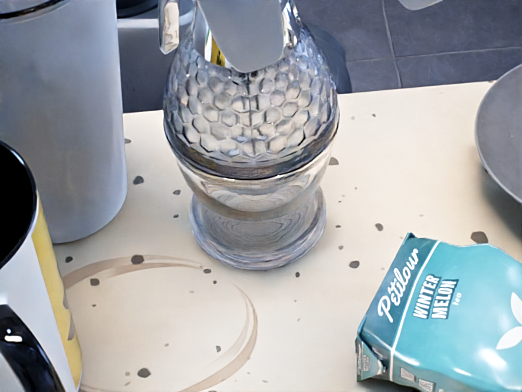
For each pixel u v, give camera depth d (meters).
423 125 0.626
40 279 0.453
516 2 1.974
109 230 0.589
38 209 0.445
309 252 0.576
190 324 0.552
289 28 0.485
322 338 0.544
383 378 0.516
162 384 0.532
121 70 0.837
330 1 1.995
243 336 0.546
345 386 0.527
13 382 0.467
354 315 0.551
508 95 0.590
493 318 0.503
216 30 0.379
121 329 0.551
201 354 0.541
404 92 0.642
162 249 0.580
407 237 0.536
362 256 0.573
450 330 0.500
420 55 1.904
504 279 0.517
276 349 0.541
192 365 0.537
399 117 0.631
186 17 0.820
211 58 0.486
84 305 0.561
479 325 0.499
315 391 0.526
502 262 0.521
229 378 0.532
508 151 0.566
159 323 0.553
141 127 0.634
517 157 0.564
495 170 0.559
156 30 0.818
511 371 0.488
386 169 0.608
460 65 1.884
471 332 0.497
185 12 0.821
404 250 0.530
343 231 0.583
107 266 0.575
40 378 0.419
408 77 1.872
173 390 0.529
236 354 0.540
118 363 0.540
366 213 0.590
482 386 0.483
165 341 0.546
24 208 0.475
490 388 0.483
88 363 0.540
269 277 0.567
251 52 0.385
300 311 0.554
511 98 0.589
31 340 0.420
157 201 0.600
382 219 0.587
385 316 0.508
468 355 0.491
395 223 0.585
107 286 0.567
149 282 0.568
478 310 0.505
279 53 0.388
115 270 0.573
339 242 0.579
